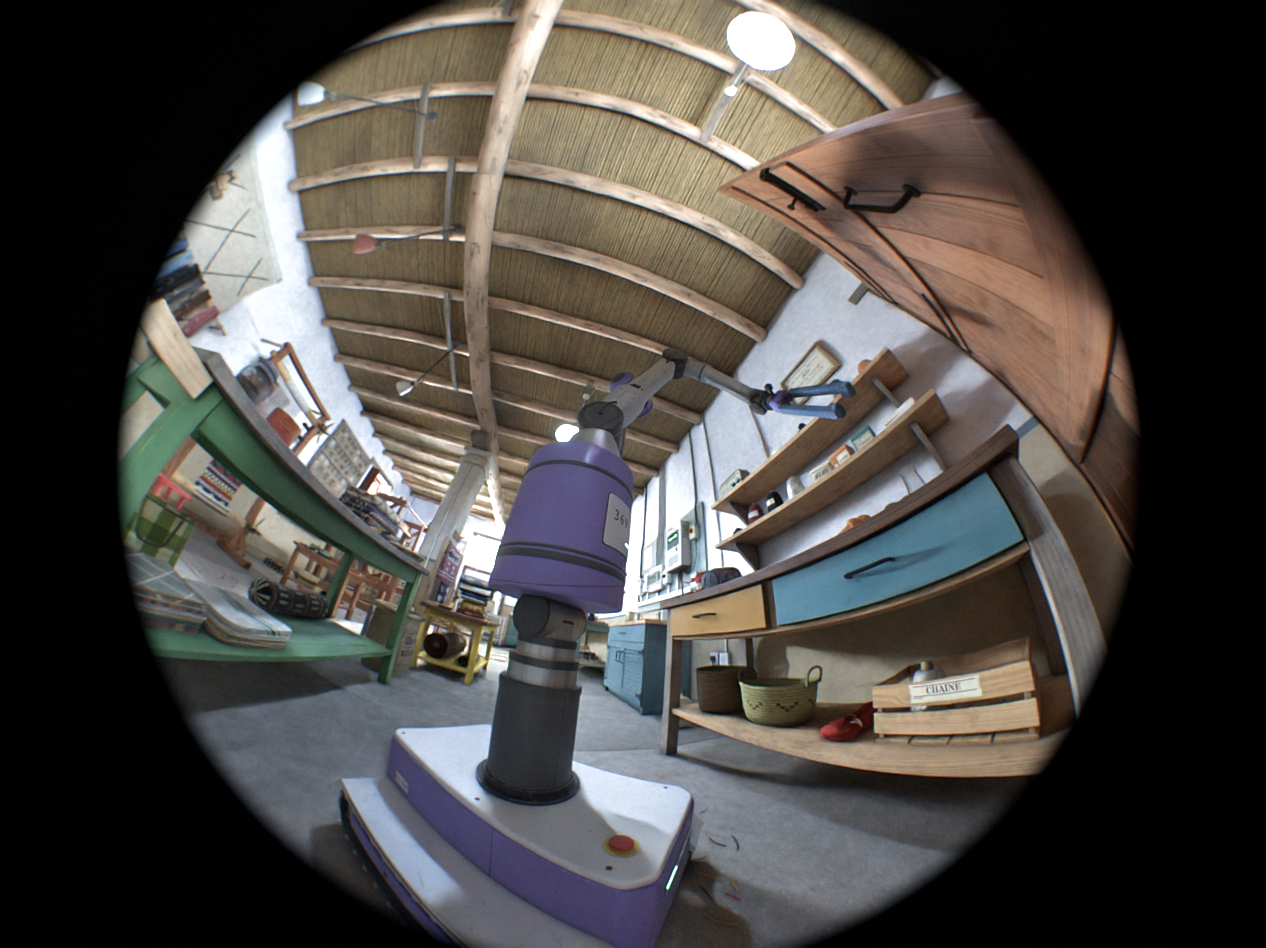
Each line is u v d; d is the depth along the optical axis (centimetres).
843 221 37.4
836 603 44.6
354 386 256.2
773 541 137.7
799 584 56.8
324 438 228.0
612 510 51.9
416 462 403.3
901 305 72.4
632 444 336.6
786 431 150.5
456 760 24.1
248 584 59.4
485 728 41.4
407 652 101.5
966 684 14.8
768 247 138.0
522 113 65.6
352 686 53.4
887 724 25.1
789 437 146.7
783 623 56.6
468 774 21.4
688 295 172.0
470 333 182.1
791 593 58.2
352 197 77.6
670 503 301.1
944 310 37.7
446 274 162.8
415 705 67.8
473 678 148.0
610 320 206.4
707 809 34.5
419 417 316.3
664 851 11.4
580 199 123.9
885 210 17.1
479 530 574.5
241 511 100.1
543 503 47.5
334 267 124.0
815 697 53.6
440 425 328.4
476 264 135.8
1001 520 16.3
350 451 289.1
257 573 86.2
